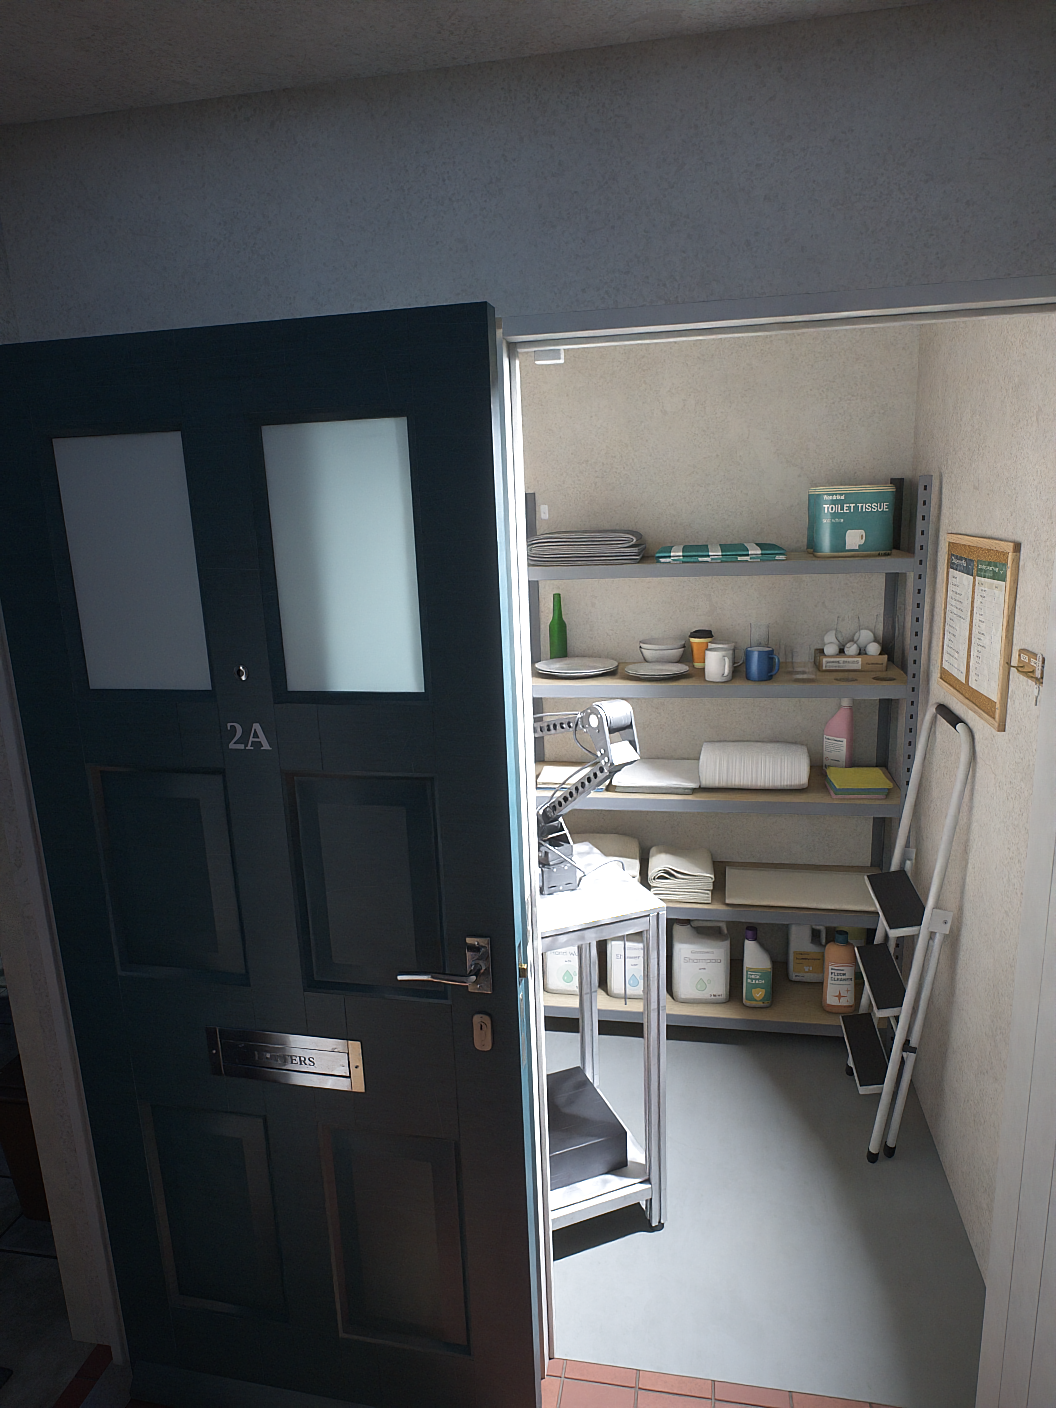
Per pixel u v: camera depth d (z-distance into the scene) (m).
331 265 1.424
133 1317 1.825
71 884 1.606
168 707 1.478
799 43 1.241
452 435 1.274
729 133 1.282
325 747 1.432
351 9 1.167
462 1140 1.548
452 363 1.252
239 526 1.377
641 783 2.807
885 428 2.786
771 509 2.902
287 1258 1.698
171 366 1.342
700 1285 2.064
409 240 1.394
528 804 1.622
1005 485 1.934
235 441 1.347
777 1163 2.431
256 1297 1.746
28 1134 2.241
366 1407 1.739
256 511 1.368
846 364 2.765
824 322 1.356
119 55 1.260
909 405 2.759
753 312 1.329
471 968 1.433
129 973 1.626
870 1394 1.800
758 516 2.914
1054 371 1.667
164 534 1.429
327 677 1.424
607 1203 2.147
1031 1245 1.371
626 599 3.054
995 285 1.264
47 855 1.603
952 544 2.298
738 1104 2.672
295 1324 1.732
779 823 3.134
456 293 1.400
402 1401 1.717
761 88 1.262
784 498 2.887
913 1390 1.805
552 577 2.682
